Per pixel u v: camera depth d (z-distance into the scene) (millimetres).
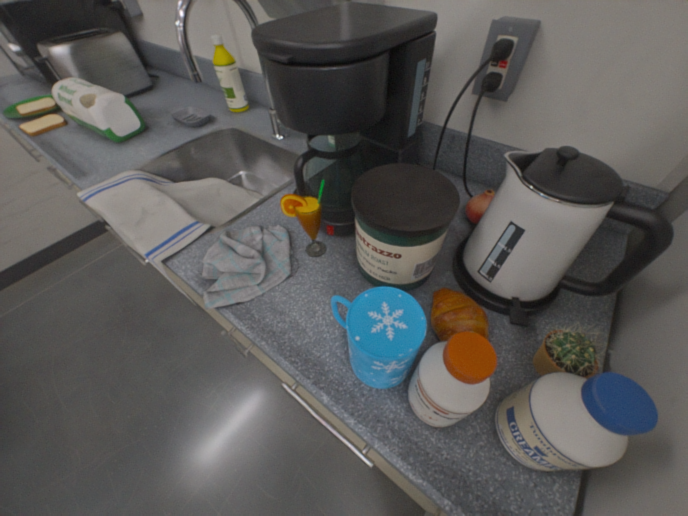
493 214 405
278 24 395
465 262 486
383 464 736
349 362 416
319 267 532
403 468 334
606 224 577
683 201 498
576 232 340
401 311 338
